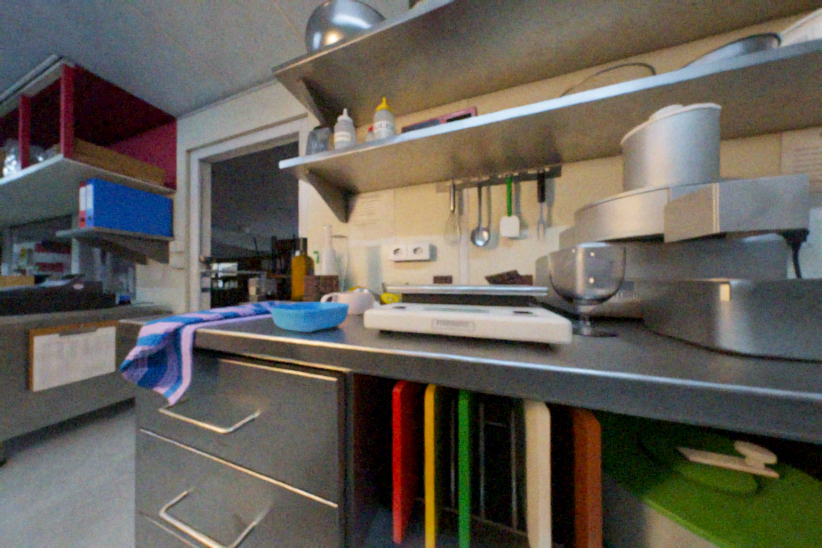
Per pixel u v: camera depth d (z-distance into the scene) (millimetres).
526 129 534
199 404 371
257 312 440
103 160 1113
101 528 646
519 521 351
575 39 593
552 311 511
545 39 593
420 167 714
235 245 4421
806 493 272
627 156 371
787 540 223
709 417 154
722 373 172
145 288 1440
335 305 383
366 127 920
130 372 321
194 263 1313
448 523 349
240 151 1258
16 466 862
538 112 481
